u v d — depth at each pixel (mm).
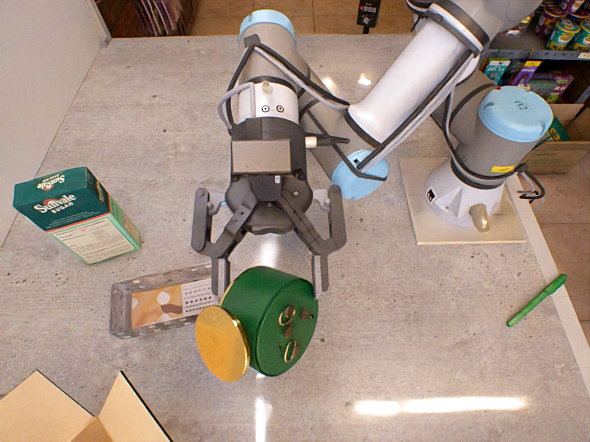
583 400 444
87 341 486
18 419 305
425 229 573
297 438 425
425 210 593
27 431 309
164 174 646
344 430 429
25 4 613
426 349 481
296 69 336
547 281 536
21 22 605
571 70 1745
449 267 546
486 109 436
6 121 576
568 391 450
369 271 543
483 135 451
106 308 512
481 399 447
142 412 302
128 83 789
